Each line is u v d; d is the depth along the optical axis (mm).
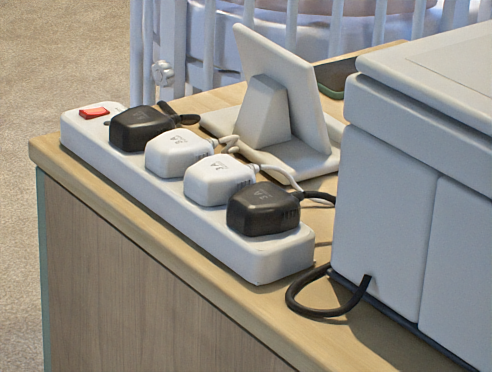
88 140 1082
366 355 855
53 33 3057
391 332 882
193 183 975
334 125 1112
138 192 1033
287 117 1110
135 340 1066
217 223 952
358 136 869
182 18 1776
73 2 3266
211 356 966
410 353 860
